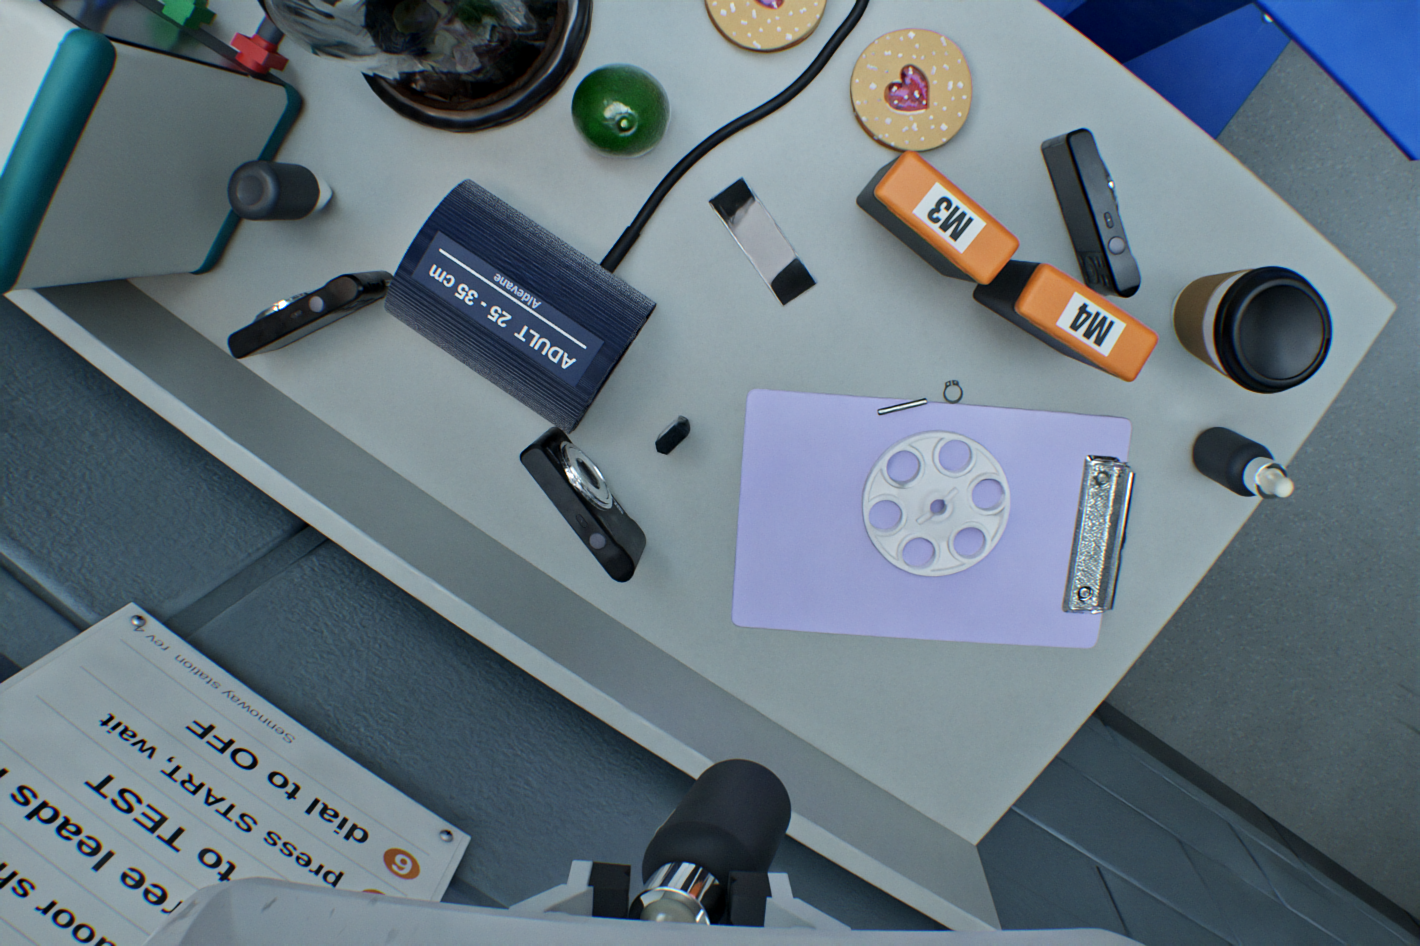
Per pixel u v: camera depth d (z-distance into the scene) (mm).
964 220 458
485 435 621
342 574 543
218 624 437
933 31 536
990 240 459
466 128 561
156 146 457
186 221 531
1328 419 1416
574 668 552
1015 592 619
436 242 541
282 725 397
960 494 598
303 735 401
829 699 647
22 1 364
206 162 512
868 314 589
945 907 566
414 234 595
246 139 537
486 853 419
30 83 369
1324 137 1321
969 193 569
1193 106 1317
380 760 430
